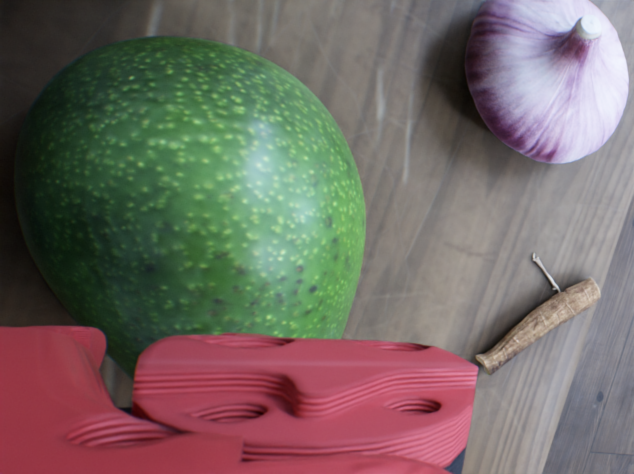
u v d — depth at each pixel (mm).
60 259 102
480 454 223
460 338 208
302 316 126
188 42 115
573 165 222
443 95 188
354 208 134
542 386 234
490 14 168
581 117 177
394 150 183
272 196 112
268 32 158
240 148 108
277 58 160
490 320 214
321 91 168
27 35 132
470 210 201
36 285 141
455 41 187
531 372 229
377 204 183
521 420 231
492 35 166
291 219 115
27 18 131
